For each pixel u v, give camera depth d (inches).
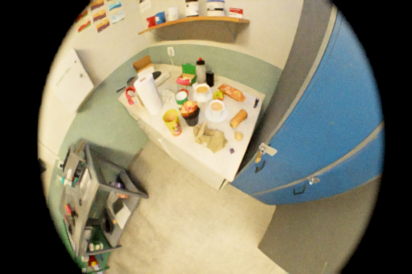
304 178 13.98
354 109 2.82
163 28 22.52
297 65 8.18
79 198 12.54
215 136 20.67
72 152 12.22
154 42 28.79
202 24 18.49
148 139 61.20
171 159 57.02
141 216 41.41
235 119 21.69
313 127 7.93
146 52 33.26
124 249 29.19
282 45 13.81
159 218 42.17
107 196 37.94
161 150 59.50
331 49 2.25
